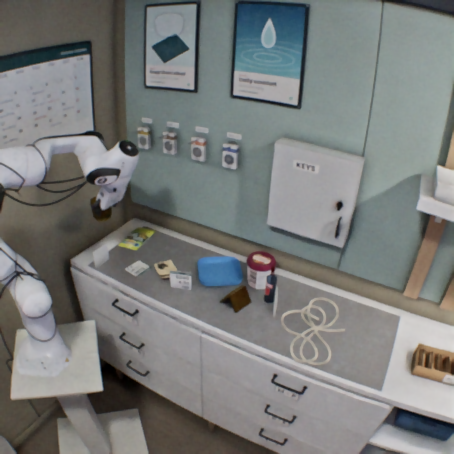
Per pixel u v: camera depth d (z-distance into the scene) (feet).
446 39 2.764
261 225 4.908
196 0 3.831
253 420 4.533
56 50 3.912
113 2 4.412
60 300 5.438
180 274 4.554
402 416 3.812
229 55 4.009
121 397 6.294
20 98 3.723
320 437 4.027
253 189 4.716
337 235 4.066
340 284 4.787
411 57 3.048
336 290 4.780
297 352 3.847
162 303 4.428
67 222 5.174
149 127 5.084
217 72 4.190
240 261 5.246
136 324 4.759
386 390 3.371
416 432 3.812
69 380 3.575
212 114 4.500
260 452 5.498
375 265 4.321
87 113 4.812
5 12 3.040
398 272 4.196
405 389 3.362
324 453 4.167
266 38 3.675
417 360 3.496
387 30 3.035
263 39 3.697
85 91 4.627
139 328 4.783
